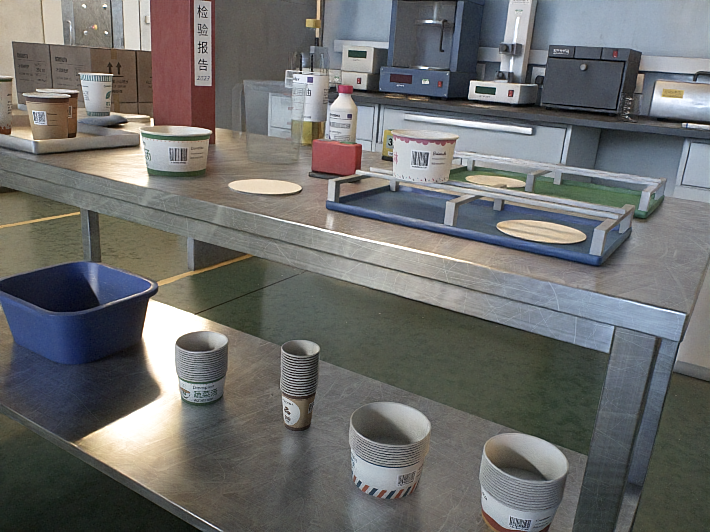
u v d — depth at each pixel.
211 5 1.277
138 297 1.571
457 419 1.406
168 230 0.941
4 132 1.265
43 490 1.461
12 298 1.505
